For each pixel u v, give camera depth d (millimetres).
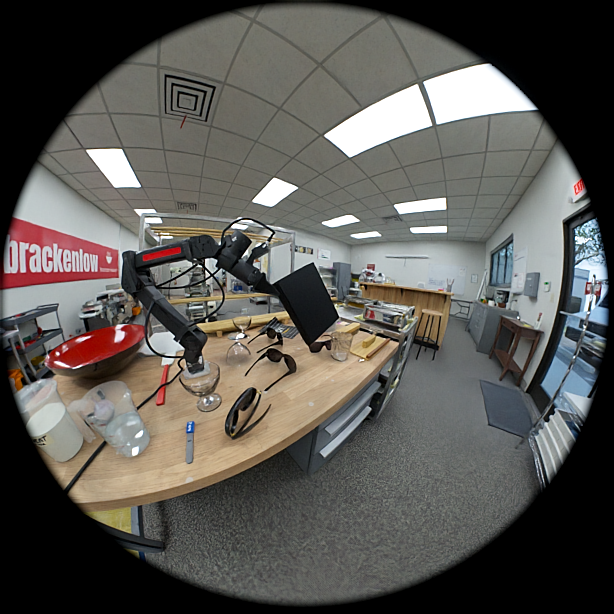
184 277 6305
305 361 535
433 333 2034
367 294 3030
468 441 508
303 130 1133
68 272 856
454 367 1453
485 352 1591
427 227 3455
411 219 3245
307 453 491
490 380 1002
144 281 296
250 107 760
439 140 803
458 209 2021
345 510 348
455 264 3920
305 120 982
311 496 437
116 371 264
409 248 5248
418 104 502
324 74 438
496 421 519
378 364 508
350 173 1932
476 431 547
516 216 1016
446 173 1264
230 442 208
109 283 2236
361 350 606
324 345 607
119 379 255
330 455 605
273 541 198
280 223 4716
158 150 937
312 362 530
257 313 4076
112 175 874
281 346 646
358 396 583
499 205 1235
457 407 847
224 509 306
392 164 1503
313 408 320
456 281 3964
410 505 291
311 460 479
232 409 239
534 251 715
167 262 313
